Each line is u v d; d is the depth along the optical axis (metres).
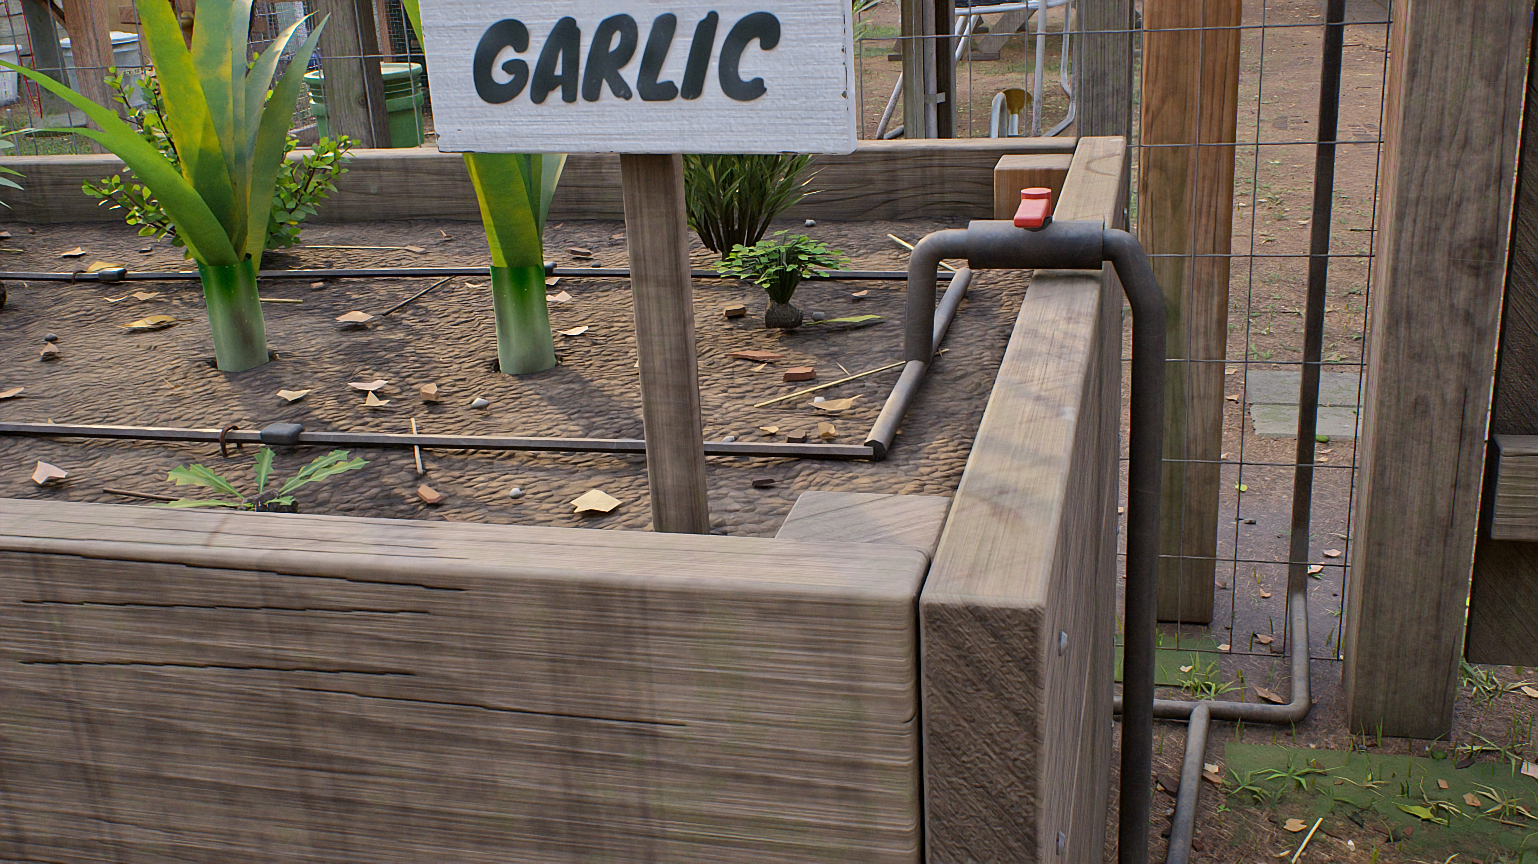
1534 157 1.214
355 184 1.361
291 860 0.557
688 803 0.503
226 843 0.562
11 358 0.989
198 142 0.890
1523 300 1.253
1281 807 1.282
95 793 0.570
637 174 0.574
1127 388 2.341
